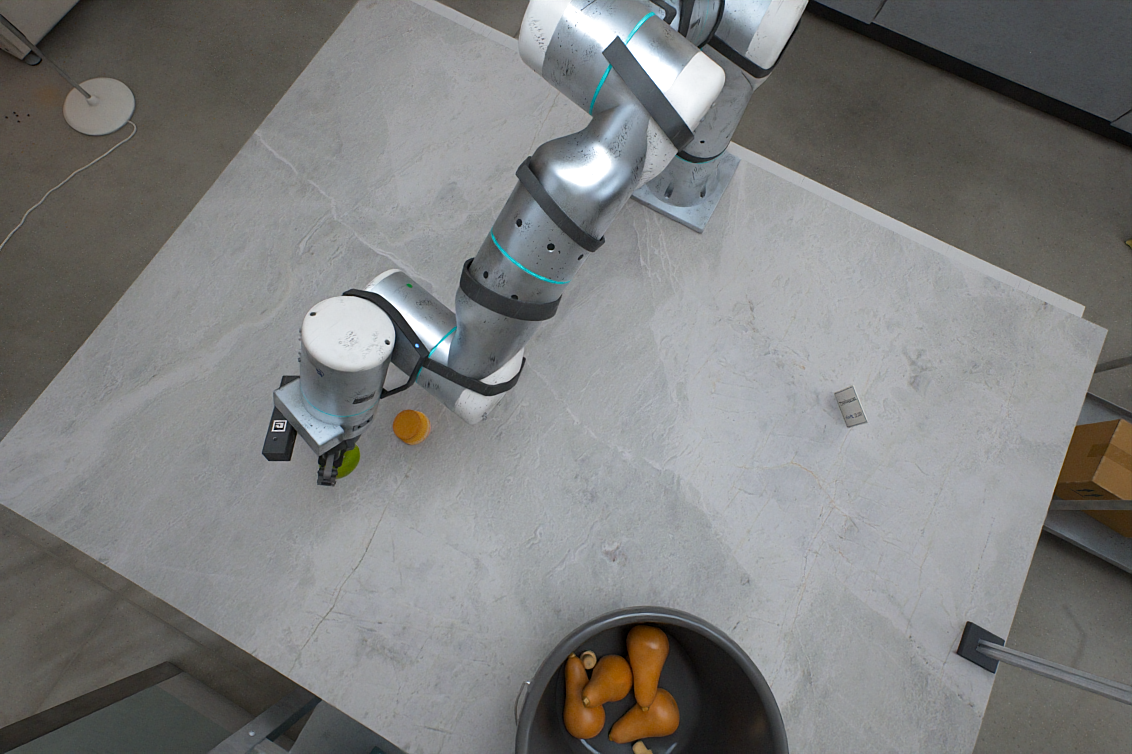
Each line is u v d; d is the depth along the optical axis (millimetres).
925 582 965
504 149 1148
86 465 977
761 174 1149
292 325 1047
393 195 1117
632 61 460
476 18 2234
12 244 1954
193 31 2183
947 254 1120
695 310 1074
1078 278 2024
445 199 1118
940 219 2068
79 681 1637
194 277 1065
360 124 1154
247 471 981
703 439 1015
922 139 2149
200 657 1658
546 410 1021
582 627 713
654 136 490
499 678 913
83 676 1640
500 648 924
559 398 1027
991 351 1069
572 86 497
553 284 575
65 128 2067
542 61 495
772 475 1003
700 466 1003
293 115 1156
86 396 1006
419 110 1166
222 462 984
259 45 2177
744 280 1092
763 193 1139
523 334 619
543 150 519
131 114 2080
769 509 988
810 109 2170
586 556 962
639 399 1030
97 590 1695
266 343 1038
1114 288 2017
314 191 1115
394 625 928
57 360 1860
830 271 1101
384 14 1222
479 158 1142
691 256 1101
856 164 2116
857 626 945
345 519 966
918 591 962
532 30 478
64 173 2024
